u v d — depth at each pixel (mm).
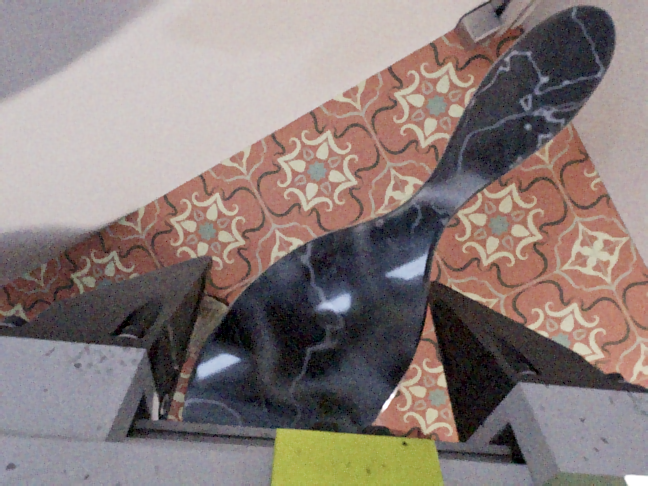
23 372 75
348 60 321
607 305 387
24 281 449
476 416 107
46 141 212
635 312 385
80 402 72
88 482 61
